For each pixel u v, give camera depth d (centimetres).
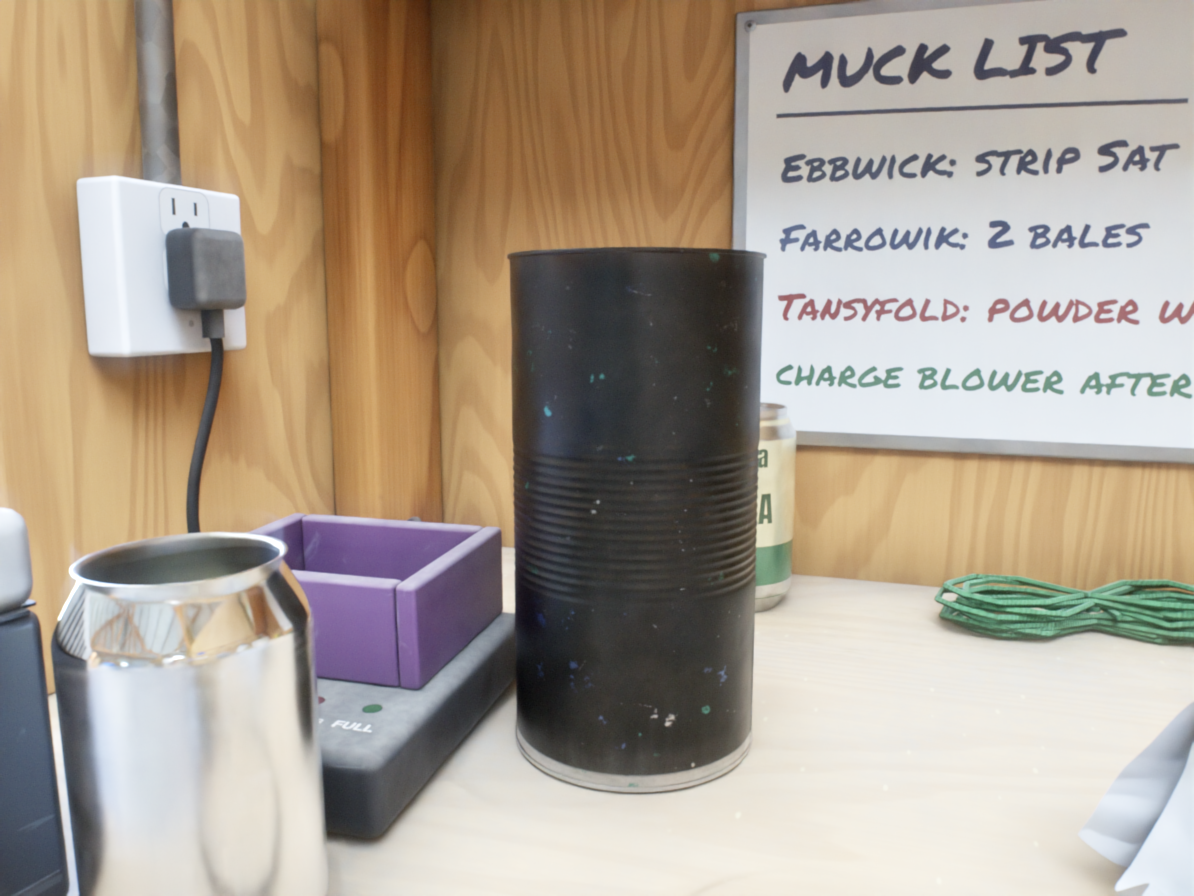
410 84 61.5
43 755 25.6
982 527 56.6
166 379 47.0
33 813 25.4
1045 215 52.4
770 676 43.8
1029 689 42.1
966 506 56.8
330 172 58.1
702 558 32.4
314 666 24.9
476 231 65.1
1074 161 51.5
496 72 63.0
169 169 43.9
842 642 48.3
